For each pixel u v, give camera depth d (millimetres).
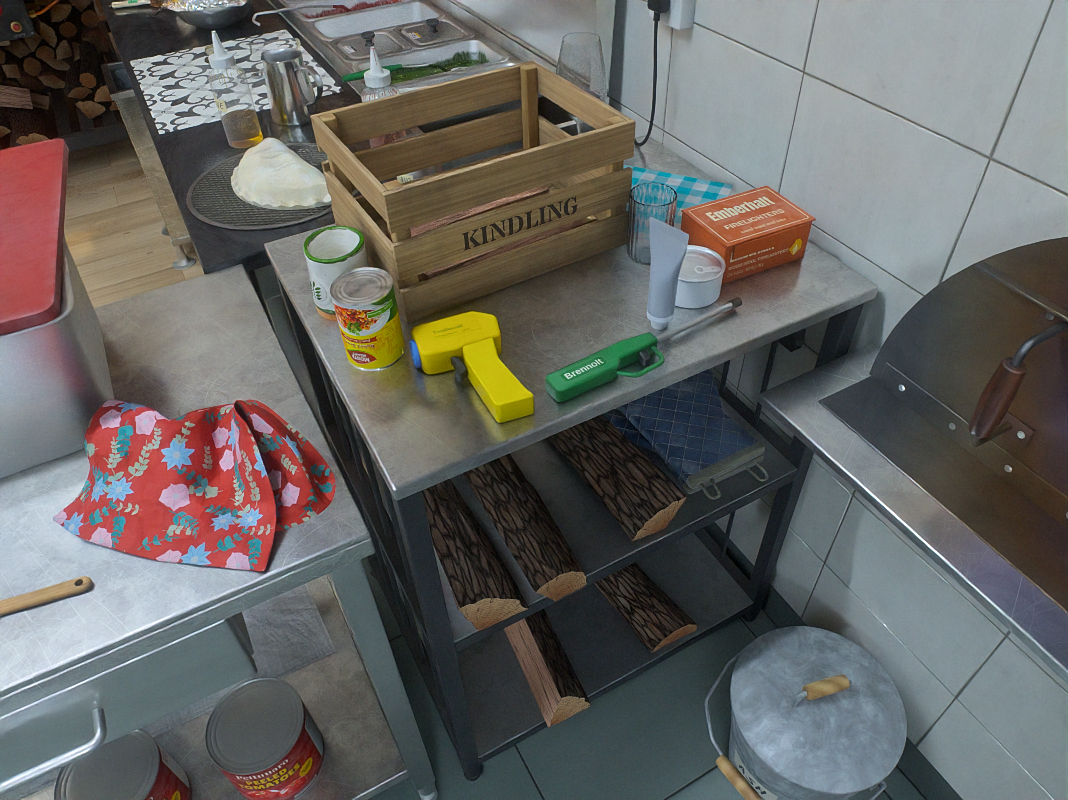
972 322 874
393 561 1187
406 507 845
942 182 913
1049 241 759
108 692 763
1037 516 867
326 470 870
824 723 1201
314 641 1433
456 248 969
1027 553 832
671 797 1402
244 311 1099
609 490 1223
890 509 885
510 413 857
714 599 1606
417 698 1553
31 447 860
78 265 2768
